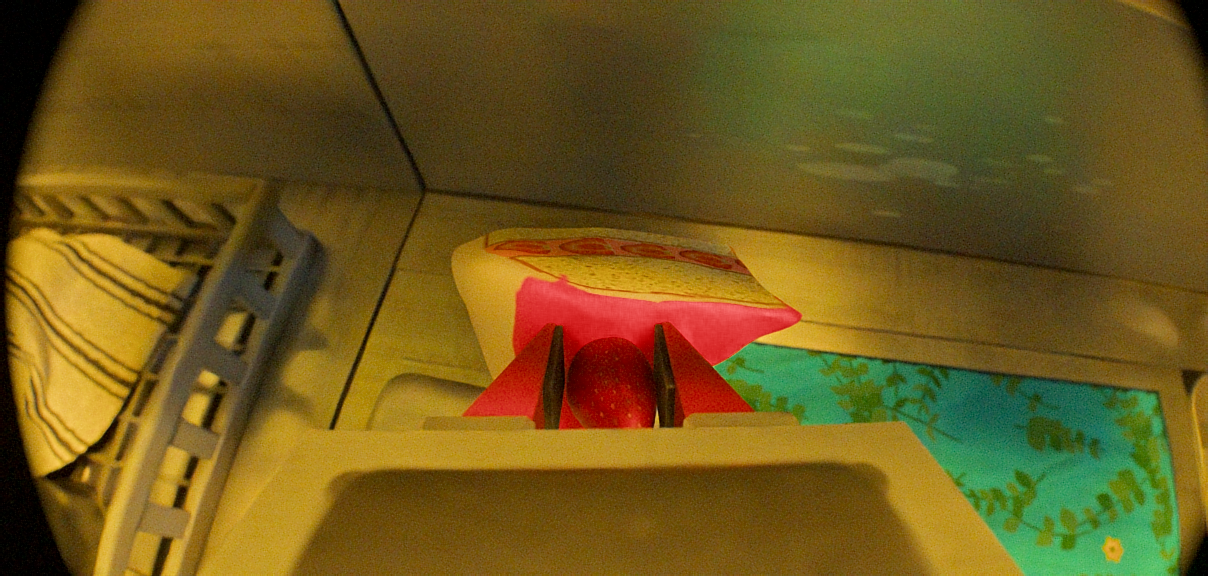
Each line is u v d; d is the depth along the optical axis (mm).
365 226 545
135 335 470
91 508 378
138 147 558
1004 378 457
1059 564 381
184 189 449
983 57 335
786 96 393
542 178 518
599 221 540
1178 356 461
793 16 337
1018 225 469
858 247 523
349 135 500
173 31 404
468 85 428
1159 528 387
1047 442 429
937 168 428
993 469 420
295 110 477
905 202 470
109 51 426
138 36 410
